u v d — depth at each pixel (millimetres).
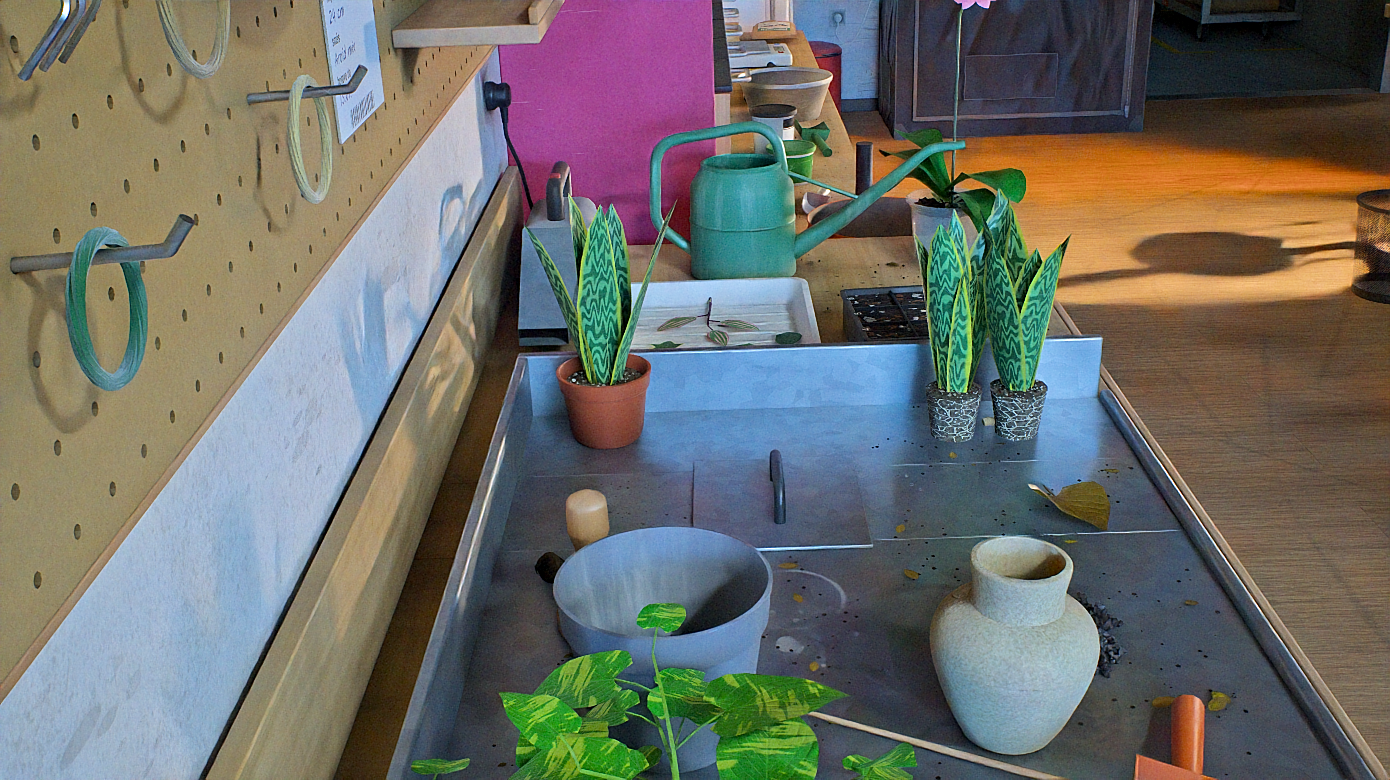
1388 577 2811
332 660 941
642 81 1990
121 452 624
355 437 1129
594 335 1343
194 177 723
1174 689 988
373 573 1059
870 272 1854
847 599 1111
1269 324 4095
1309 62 7615
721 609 985
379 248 1232
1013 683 878
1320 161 5734
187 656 761
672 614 807
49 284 561
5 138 530
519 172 1948
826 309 1731
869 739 949
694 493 1277
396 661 1061
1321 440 3386
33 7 555
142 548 706
